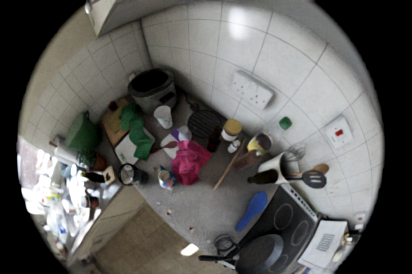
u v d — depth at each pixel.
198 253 0.895
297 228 0.311
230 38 0.205
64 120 0.267
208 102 0.561
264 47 0.167
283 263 0.211
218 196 0.409
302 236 0.275
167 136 0.507
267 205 0.398
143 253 0.818
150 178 0.430
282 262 0.218
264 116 0.360
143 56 0.507
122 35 0.263
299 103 0.209
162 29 0.283
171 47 0.374
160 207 0.383
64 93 0.187
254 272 0.206
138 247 0.853
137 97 0.410
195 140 0.505
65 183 0.328
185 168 0.387
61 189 0.285
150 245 0.899
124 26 0.216
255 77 0.269
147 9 0.108
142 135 0.486
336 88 0.074
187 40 0.295
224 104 0.484
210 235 0.340
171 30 0.274
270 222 0.355
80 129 0.307
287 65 0.161
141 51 0.462
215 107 0.552
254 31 0.142
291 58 0.136
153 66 0.627
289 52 0.127
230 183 0.430
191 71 0.449
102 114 0.553
